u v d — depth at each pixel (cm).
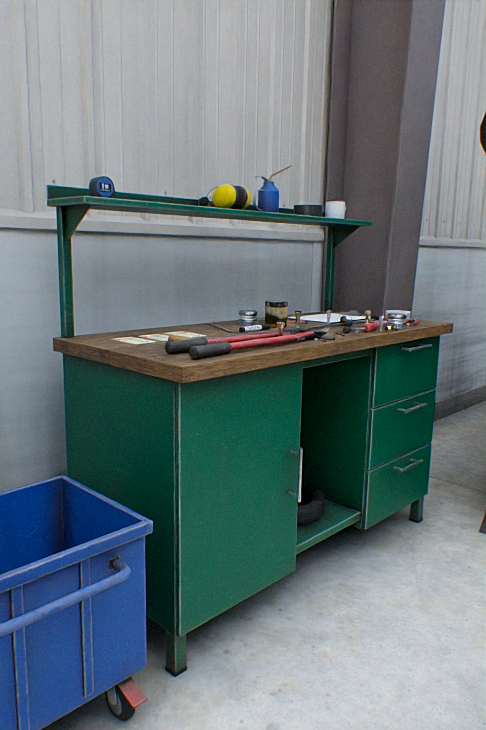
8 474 190.6
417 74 255.6
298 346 170.5
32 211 184.0
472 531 245.5
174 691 153.5
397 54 265.4
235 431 159.6
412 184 269.1
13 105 176.8
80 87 191.1
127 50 201.3
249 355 154.3
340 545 231.7
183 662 160.1
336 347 181.0
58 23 182.7
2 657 116.3
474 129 392.9
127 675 140.4
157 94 212.1
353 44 279.9
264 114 252.1
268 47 248.2
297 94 265.1
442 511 264.1
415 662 166.1
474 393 449.8
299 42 261.2
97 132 197.6
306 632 178.3
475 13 371.8
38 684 123.1
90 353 164.6
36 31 178.3
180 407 144.2
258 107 249.0
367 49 275.2
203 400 149.4
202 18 221.8
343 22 274.8
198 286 237.2
